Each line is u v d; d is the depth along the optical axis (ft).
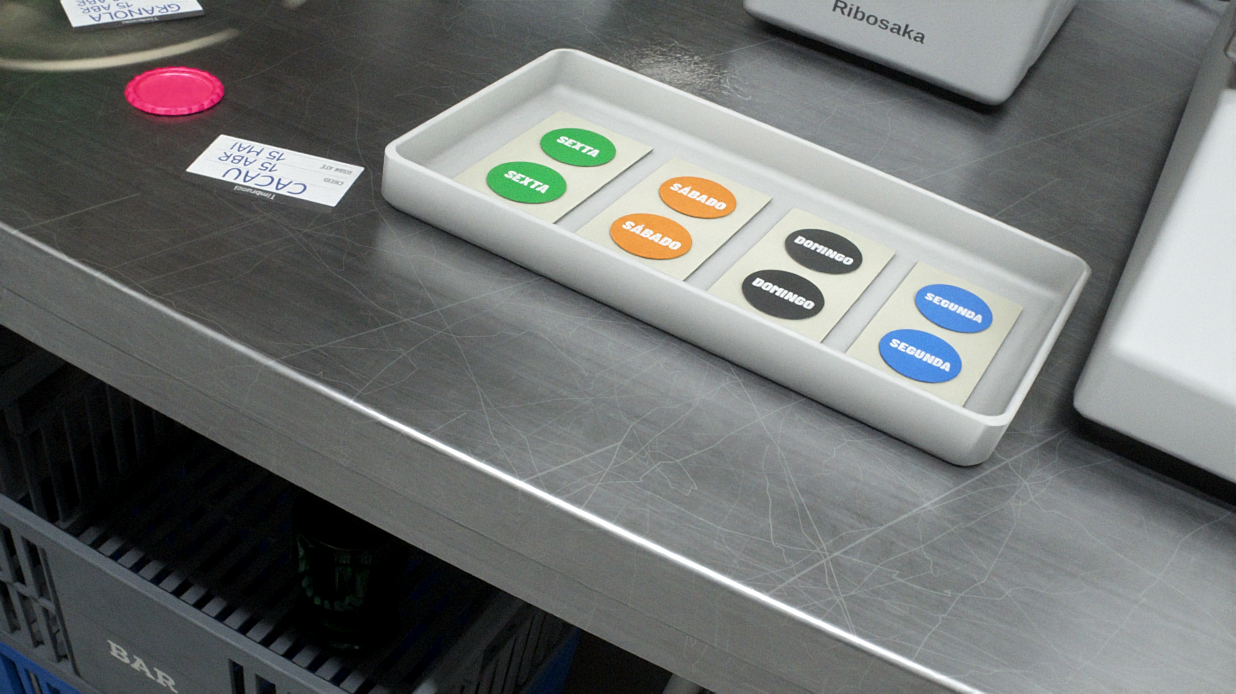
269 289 1.210
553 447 1.111
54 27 1.527
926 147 1.619
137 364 1.364
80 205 1.262
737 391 1.204
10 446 3.752
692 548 1.048
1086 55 1.946
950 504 1.132
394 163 1.288
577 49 1.668
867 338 1.271
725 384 1.208
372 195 1.350
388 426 1.107
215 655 2.556
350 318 1.196
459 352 1.184
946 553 1.086
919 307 1.321
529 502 1.077
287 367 1.135
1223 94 1.243
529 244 1.263
